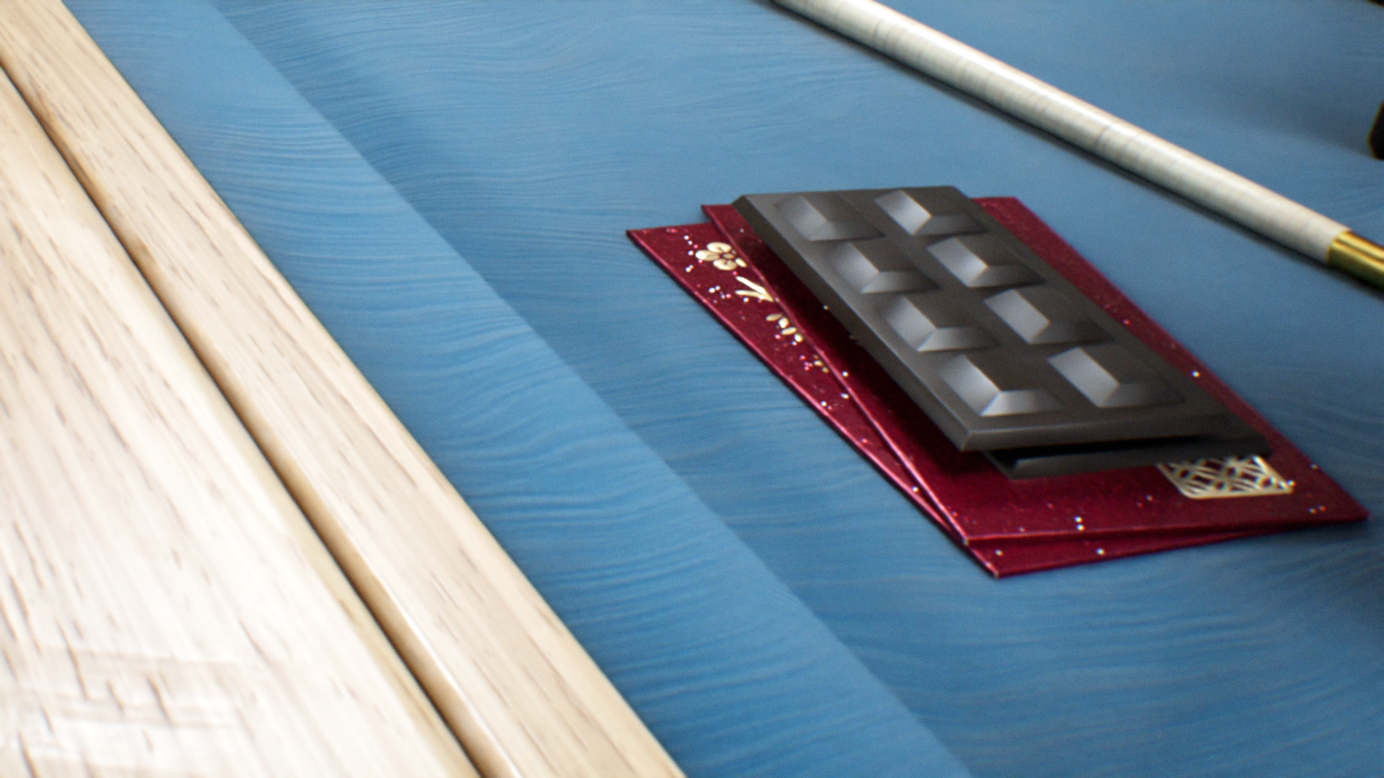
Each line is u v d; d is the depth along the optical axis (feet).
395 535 1.208
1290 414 1.702
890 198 1.912
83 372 1.361
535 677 1.095
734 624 1.165
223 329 1.424
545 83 2.291
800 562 1.468
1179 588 1.465
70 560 1.168
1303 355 1.799
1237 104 2.349
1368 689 1.370
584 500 1.269
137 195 1.615
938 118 2.259
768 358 1.727
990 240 1.822
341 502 1.237
